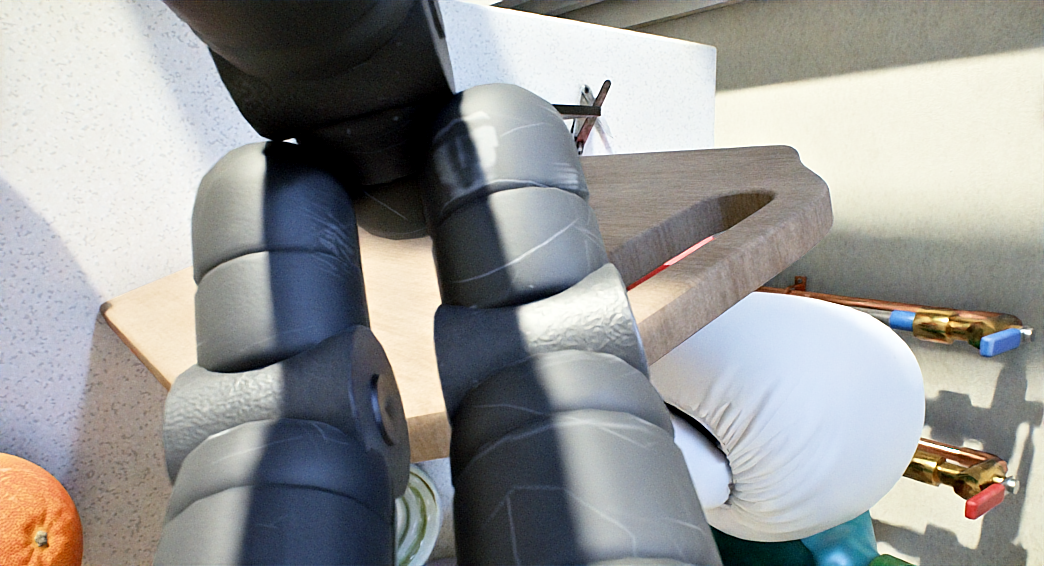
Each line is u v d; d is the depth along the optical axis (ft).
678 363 1.137
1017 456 2.249
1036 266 2.156
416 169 0.241
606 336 0.183
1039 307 2.160
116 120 1.241
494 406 0.168
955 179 2.316
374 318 0.729
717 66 3.027
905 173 2.444
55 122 1.188
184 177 1.318
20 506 1.021
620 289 0.189
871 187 2.545
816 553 1.458
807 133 2.725
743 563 1.624
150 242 1.296
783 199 0.703
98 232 1.245
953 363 2.378
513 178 0.203
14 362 1.193
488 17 1.666
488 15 1.666
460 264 0.200
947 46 2.294
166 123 1.289
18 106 1.156
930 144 2.368
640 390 0.174
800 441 1.004
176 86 1.291
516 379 0.170
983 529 2.352
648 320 0.552
